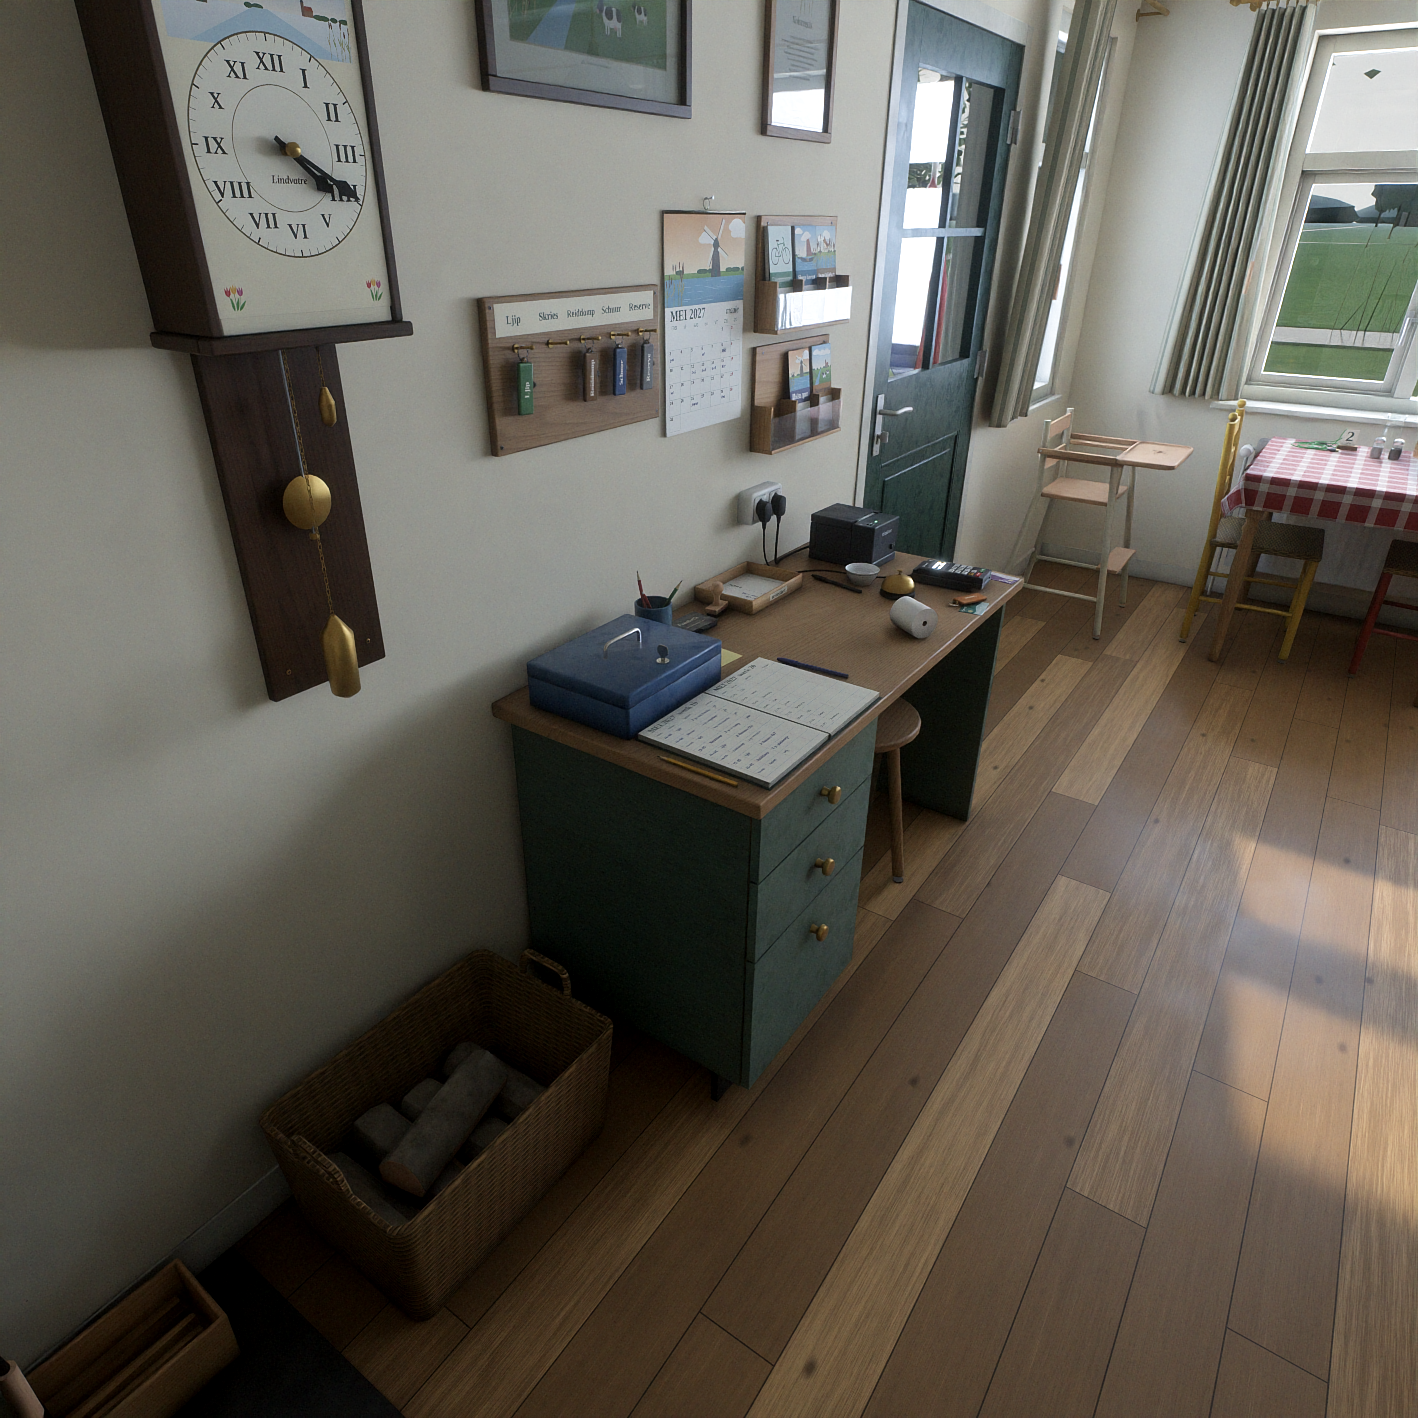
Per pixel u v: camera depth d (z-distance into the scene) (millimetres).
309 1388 1409
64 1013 1257
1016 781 2945
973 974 2192
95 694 1178
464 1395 1404
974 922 2354
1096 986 2161
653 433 1958
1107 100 3788
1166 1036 2031
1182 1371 1442
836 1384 1421
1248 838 2684
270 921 1492
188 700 1280
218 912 1409
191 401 1177
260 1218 1639
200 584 1250
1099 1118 1844
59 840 1190
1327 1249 1614
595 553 1908
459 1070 1678
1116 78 3806
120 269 1074
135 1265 1460
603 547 1924
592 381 1708
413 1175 1509
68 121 997
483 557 1657
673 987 1808
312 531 1324
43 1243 1323
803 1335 1483
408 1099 1706
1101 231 4179
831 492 2710
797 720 1690
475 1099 1648
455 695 1692
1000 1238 1626
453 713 1700
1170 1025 2059
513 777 1887
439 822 1747
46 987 1227
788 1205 1677
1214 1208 1679
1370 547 3946
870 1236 1627
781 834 1592
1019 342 3384
